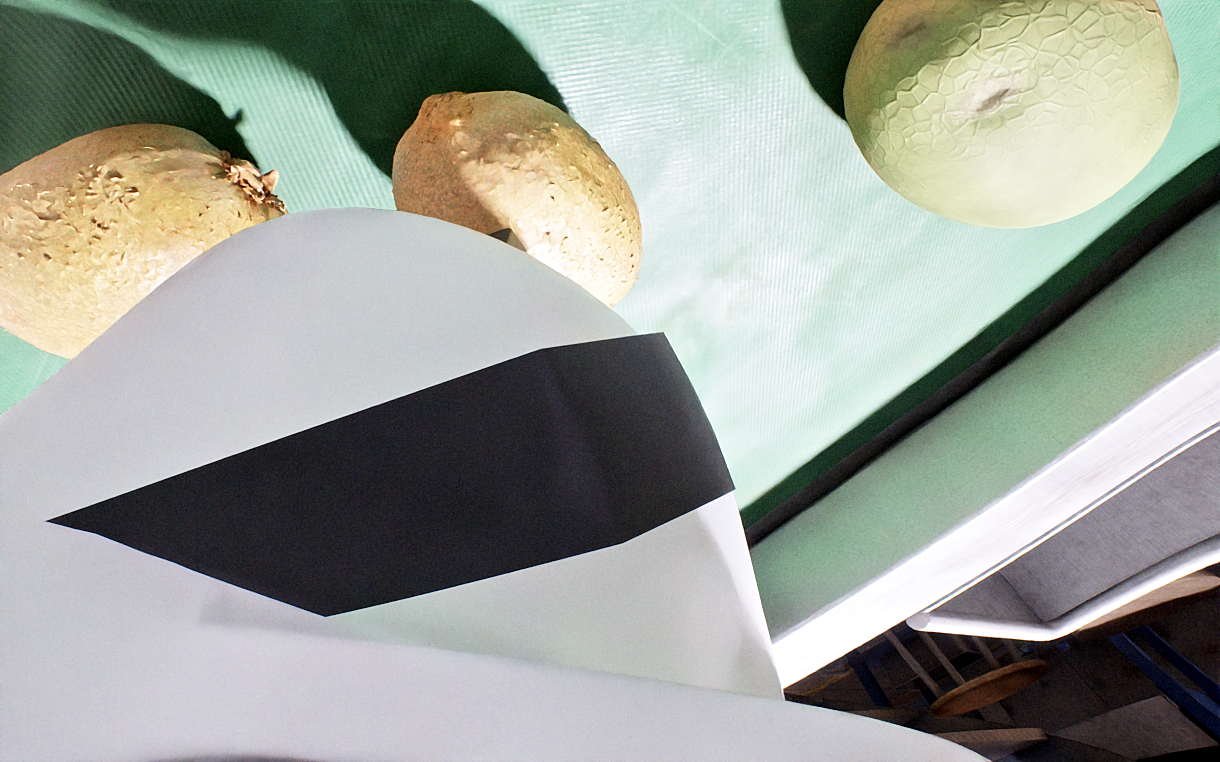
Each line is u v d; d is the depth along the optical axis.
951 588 0.276
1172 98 0.128
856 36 0.151
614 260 0.126
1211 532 0.342
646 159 0.160
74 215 0.101
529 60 0.138
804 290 0.203
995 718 3.474
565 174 0.113
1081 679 3.273
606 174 0.123
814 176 0.175
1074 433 0.219
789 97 0.158
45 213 0.102
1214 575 1.308
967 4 0.114
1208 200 0.229
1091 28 0.111
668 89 0.149
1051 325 0.256
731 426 0.241
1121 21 0.113
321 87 0.132
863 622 0.277
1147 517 0.363
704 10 0.139
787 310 0.207
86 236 0.102
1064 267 0.225
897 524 0.253
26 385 0.160
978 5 0.113
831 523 0.273
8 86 0.118
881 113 0.130
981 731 1.472
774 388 0.232
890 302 0.216
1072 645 3.360
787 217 0.182
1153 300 0.217
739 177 0.170
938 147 0.128
